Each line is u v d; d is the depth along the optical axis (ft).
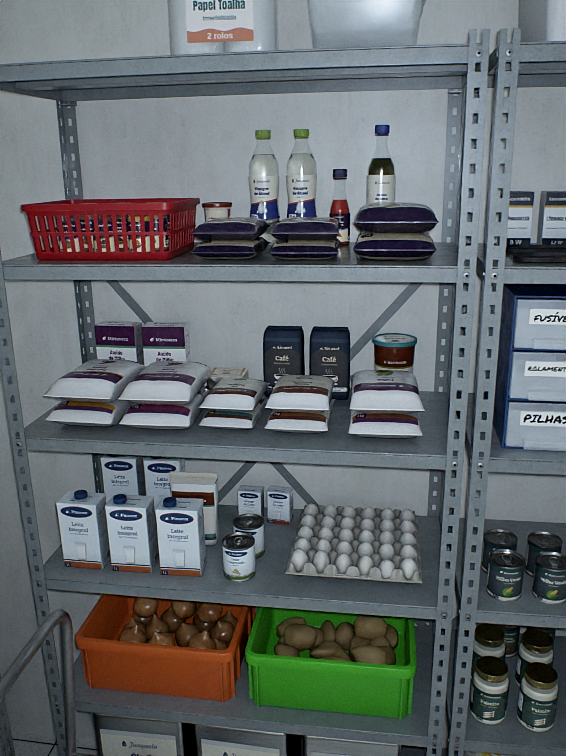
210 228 4.266
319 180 5.200
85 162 5.422
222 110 5.154
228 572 4.945
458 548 5.318
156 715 5.250
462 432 4.209
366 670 4.965
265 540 5.484
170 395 4.606
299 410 4.606
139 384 4.685
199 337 5.712
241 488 5.738
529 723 4.932
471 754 5.462
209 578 4.983
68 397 4.739
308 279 4.083
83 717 7.147
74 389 4.721
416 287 5.291
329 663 4.999
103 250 4.504
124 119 5.279
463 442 4.227
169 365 5.032
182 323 5.470
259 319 5.591
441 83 4.823
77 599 6.698
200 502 4.973
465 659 4.682
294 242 4.227
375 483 5.864
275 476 5.984
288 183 4.945
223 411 4.740
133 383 4.704
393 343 5.058
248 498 5.693
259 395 4.836
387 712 5.100
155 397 4.594
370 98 4.976
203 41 4.237
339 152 5.119
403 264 4.021
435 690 4.793
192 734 5.868
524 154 4.933
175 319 5.697
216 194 5.345
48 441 4.673
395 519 5.470
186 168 5.320
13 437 4.694
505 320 4.377
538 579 4.631
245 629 5.813
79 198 5.468
